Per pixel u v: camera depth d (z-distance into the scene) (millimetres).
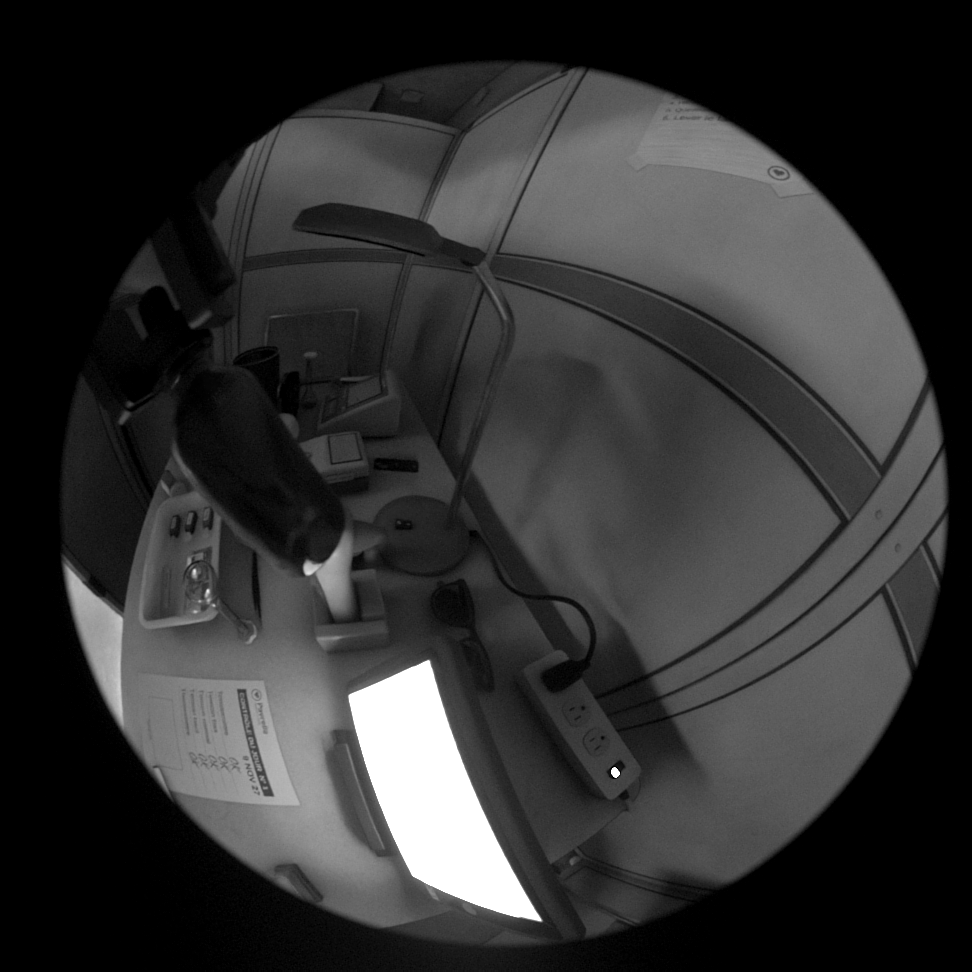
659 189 135
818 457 115
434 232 125
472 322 492
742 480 183
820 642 107
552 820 160
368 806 126
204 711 112
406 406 616
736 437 182
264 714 154
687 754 209
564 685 241
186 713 94
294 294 662
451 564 358
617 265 228
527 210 303
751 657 166
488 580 376
